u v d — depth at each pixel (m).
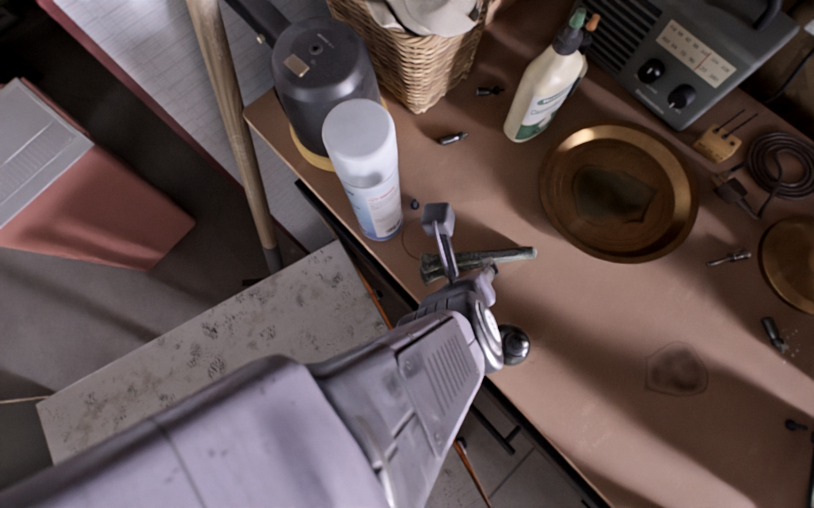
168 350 0.658
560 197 0.562
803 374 0.496
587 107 0.603
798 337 0.507
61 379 1.320
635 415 0.486
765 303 0.520
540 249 0.544
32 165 0.877
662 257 0.538
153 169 1.522
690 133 0.588
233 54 0.634
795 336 0.508
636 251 0.536
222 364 0.650
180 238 1.435
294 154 0.590
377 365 0.113
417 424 0.119
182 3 0.528
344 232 0.691
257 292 0.681
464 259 0.520
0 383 1.320
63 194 0.946
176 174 1.515
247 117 0.608
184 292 1.391
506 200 0.565
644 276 0.532
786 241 0.522
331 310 0.671
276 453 0.070
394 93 0.603
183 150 1.541
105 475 0.056
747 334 0.510
